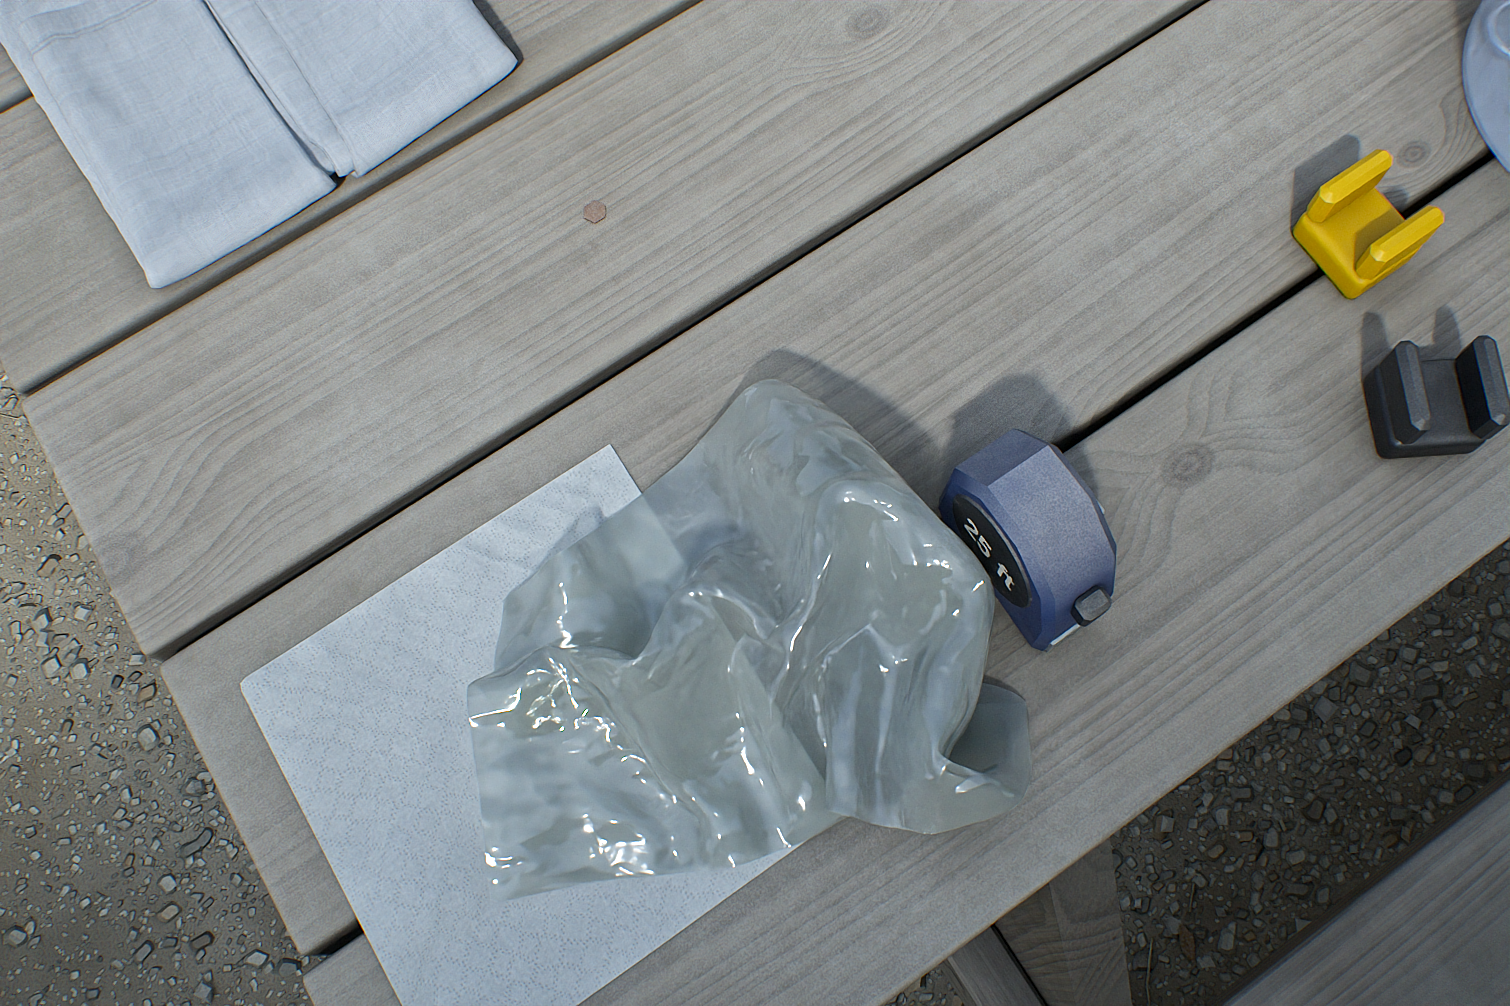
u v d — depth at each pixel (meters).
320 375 0.610
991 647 0.566
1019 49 0.655
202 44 0.655
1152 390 0.628
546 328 0.614
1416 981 0.813
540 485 0.592
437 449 0.598
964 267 0.620
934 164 0.642
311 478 0.595
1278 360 0.603
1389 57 0.650
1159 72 0.650
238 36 0.656
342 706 0.563
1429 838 0.848
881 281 0.619
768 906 0.536
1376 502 0.581
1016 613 0.553
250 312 0.620
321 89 0.642
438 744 0.557
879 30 0.660
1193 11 0.661
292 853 0.546
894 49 0.656
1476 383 0.562
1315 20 0.657
